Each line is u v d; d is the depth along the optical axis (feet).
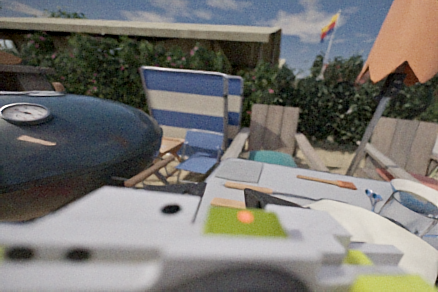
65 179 1.057
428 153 4.151
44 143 0.996
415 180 2.710
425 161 4.172
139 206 0.189
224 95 3.901
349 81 6.957
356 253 0.233
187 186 0.335
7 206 0.950
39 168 0.961
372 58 2.207
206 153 4.948
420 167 4.204
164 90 4.177
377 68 2.118
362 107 6.626
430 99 5.837
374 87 6.147
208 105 4.158
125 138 1.367
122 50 7.308
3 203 0.926
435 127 4.096
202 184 0.397
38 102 1.158
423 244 0.848
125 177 1.461
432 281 0.771
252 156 3.824
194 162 4.004
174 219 0.181
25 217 1.100
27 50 8.578
